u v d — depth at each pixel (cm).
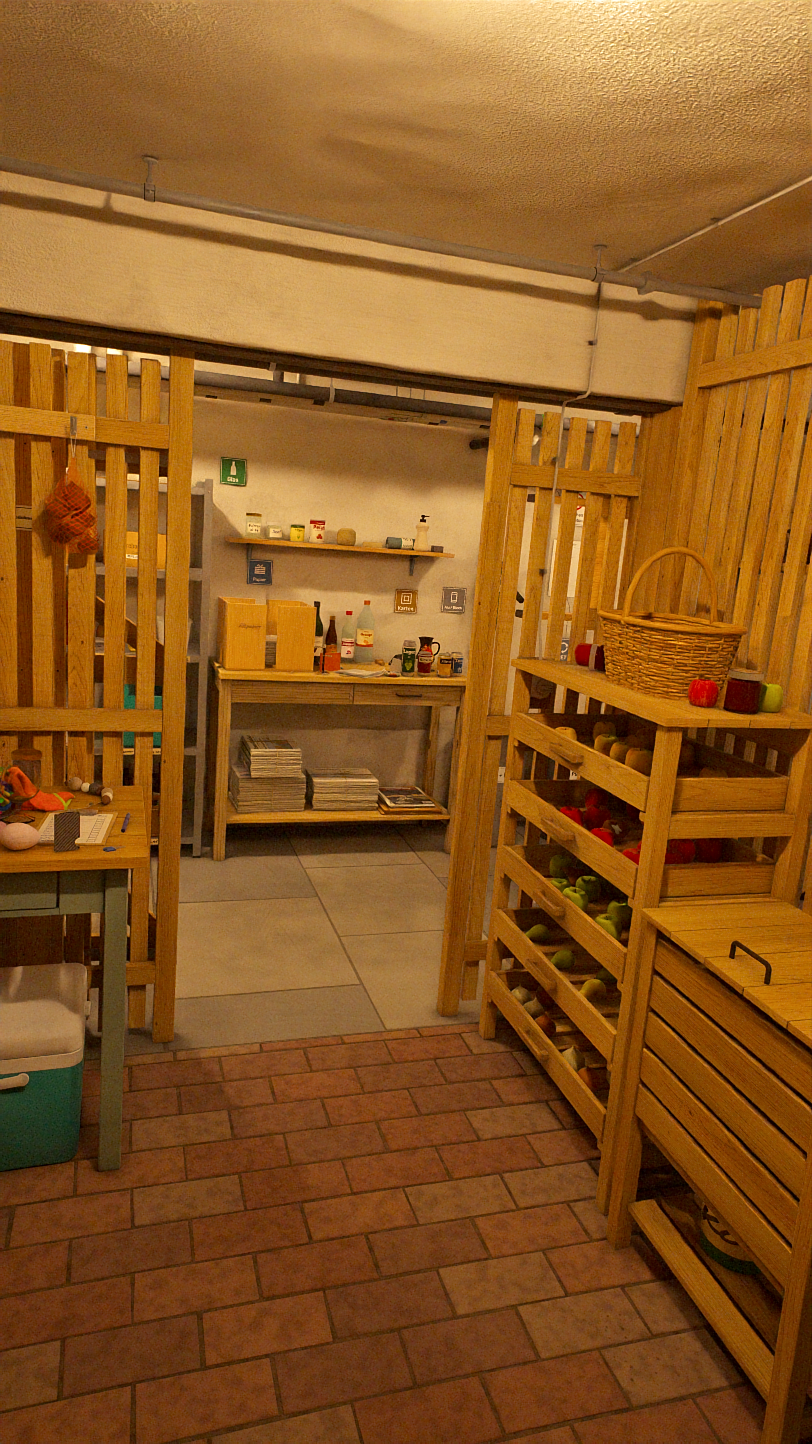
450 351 241.4
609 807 275.1
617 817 266.0
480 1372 176.8
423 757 493.1
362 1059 273.9
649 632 216.7
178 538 245.5
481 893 299.1
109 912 207.5
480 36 136.3
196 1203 212.6
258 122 171.0
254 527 427.1
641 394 259.9
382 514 458.0
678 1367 181.4
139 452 247.0
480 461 466.9
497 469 267.2
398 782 492.0
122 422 235.7
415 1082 264.8
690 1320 192.3
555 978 242.4
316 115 166.2
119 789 249.9
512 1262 203.0
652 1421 170.2
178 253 218.5
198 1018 289.4
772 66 138.9
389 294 234.1
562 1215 218.0
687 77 143.4
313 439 441.2
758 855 222.5
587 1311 192.1
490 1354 180.4
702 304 255.5
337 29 137.7
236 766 445.9
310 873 415.7
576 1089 231.0
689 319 259.1
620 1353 183.2
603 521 290.7
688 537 266.2
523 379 248.7
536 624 284.4
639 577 224.4
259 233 222.8
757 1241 164.4
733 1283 187.6
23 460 244.0
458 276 238.3
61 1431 160.1
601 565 293.5
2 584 238.1
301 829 474.4
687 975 184.2
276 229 223.0
